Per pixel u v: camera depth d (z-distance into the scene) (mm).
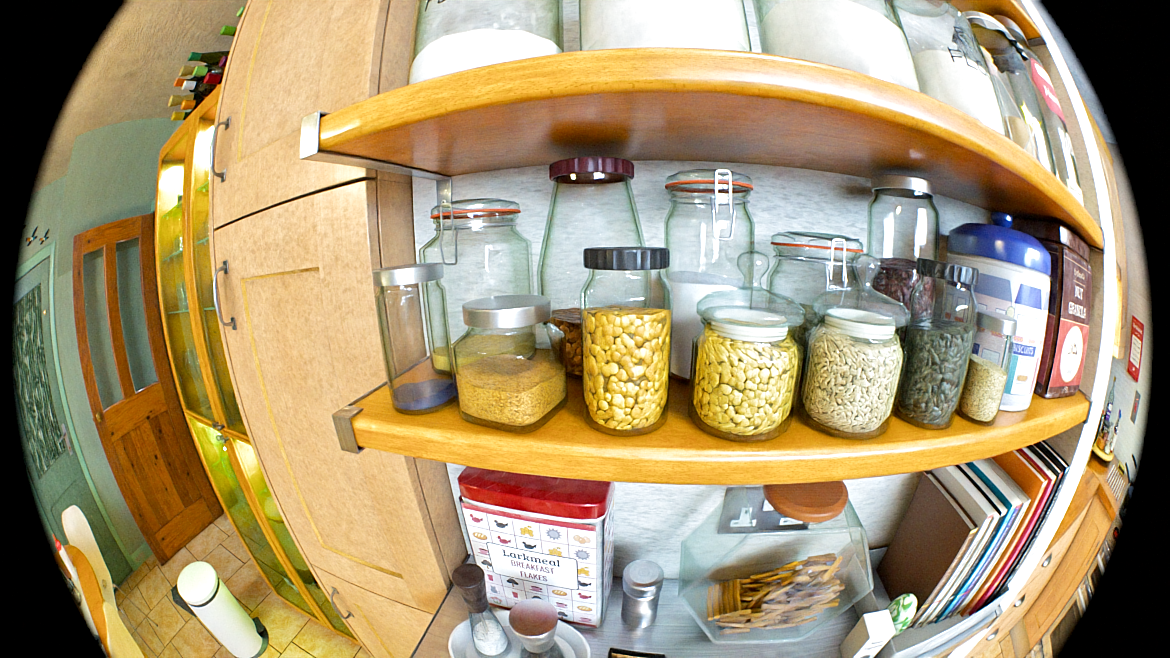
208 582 735
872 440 218
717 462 231
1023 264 171
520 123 241
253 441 527
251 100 356
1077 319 145
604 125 254
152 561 862
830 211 363
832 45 169
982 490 283
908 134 168
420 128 224
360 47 310
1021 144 159
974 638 259
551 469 253
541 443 253
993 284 207
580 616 445
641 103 204
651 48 172
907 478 426
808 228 374
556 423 278
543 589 442
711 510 492
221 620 692
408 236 446
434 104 199
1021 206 197
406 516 481
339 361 426
